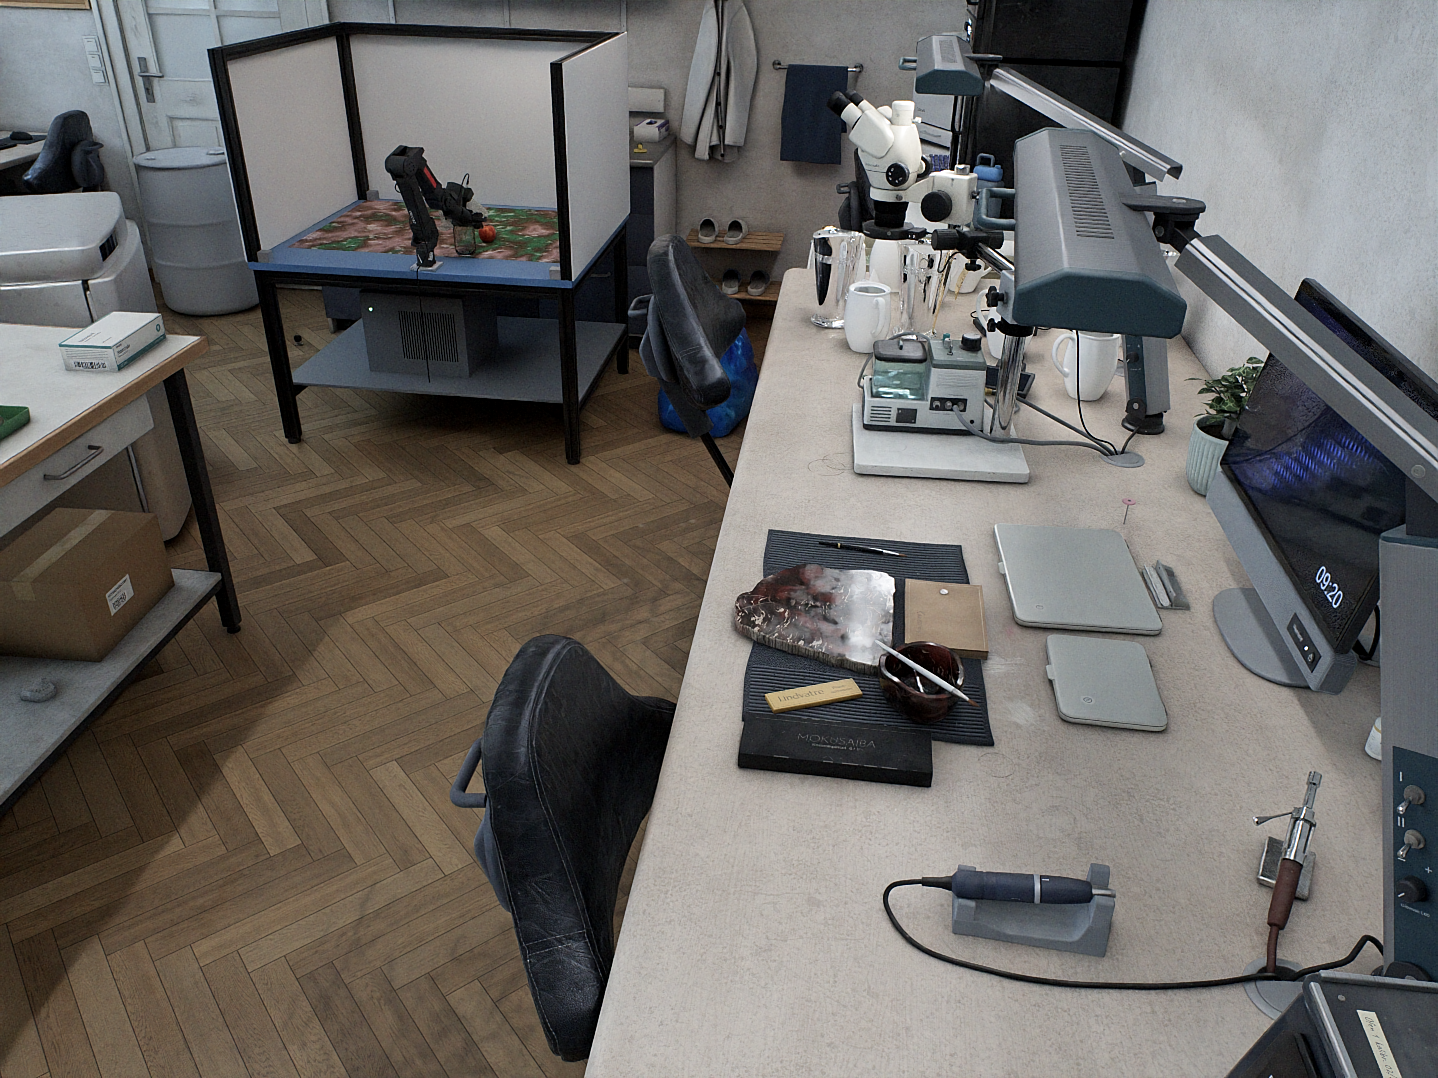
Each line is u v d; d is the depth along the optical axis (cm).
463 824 254.8
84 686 262.3
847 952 109.1
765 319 569.8
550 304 515.1
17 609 264.3
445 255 405.1
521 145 460.6
